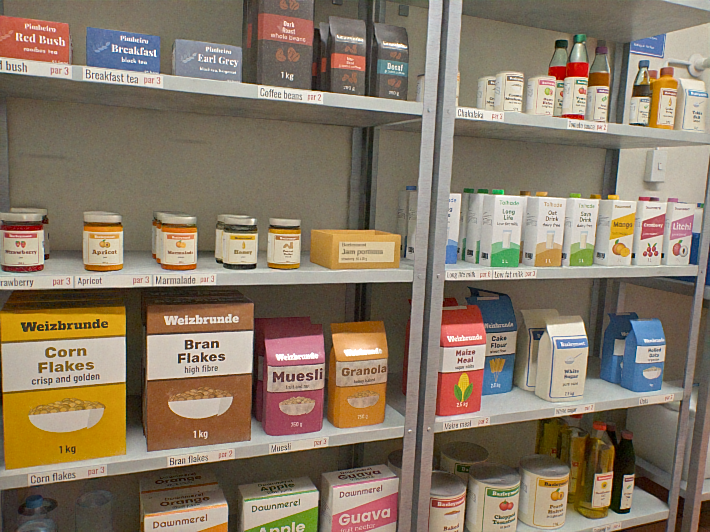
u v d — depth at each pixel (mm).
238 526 1598
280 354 1516
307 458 2028
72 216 1654
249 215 1841
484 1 1853
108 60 1259
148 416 1395
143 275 1316
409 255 1800
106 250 1307
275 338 1531
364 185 1921
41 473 1292
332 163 1920
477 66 2072
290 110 1550
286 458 1999
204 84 1312
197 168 1764
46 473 1296
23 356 1272
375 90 1507
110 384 1351
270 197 1858
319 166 1905
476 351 1723
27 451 1300
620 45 2277
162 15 1672
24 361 1274
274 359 1506
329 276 1485
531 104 1708
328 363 2010
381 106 1477
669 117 1877
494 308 1925
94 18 1610
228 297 1496
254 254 1444
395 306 2078
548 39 2168
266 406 1518
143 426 1489
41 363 1288
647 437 2337
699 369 2717
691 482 2102
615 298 2395
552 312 2013
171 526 1456
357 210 1959
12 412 1278
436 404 1706
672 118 1884
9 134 1571
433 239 1588
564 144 2207
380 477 1683
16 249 1241
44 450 1314
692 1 1813
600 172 2343
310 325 1576
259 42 1384
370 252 1549
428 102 1520
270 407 1512
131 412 1635
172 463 1398
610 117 2306
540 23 2065
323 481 1680
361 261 1542
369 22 1874
